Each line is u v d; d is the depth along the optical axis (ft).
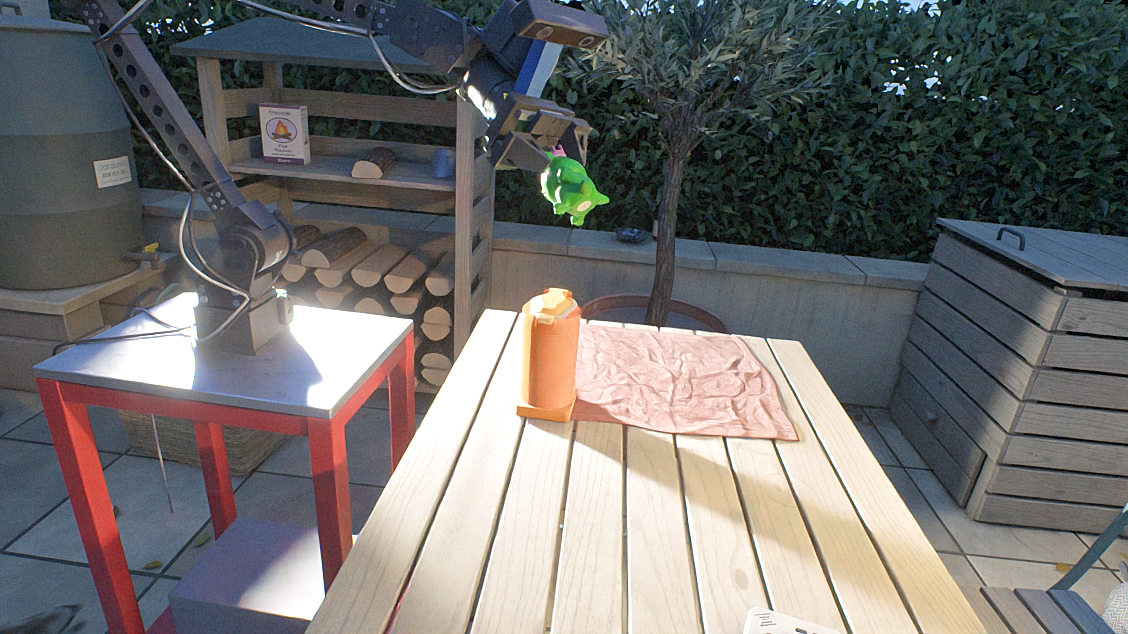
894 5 7.980
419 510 2.122
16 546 4.766
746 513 2.253
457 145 5.885
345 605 1.732
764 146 8.226
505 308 7.969
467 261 6.314
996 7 7.916
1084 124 8.023
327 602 1.736
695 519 2.190
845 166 8.182
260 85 8.381
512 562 1.935
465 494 2.219
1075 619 2.961
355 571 1.849
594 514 2.174
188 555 4.844
